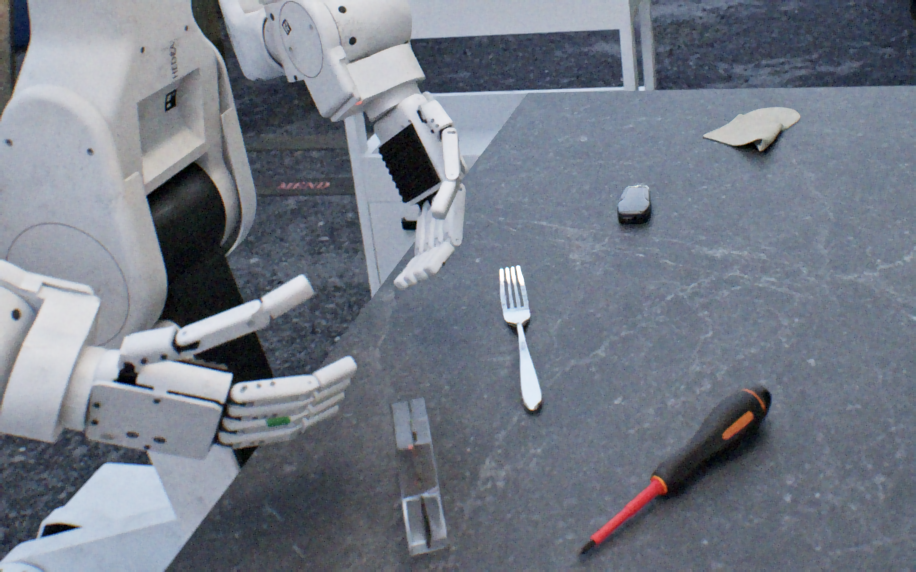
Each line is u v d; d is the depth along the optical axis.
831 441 0.757
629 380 0.854
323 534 0.715
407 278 0.909
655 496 0.719
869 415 0.781
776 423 0.783
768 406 0.784
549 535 0.693
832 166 1.228
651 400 0.825
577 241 1.105
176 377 0.681
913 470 0.719
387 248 2.212
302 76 0.951
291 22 0.935
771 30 4.707
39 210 0.935
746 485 0.721
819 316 0.919
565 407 0.827
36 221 0.939
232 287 1.098
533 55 4.672
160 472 1.065
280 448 0.812
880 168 1.210
